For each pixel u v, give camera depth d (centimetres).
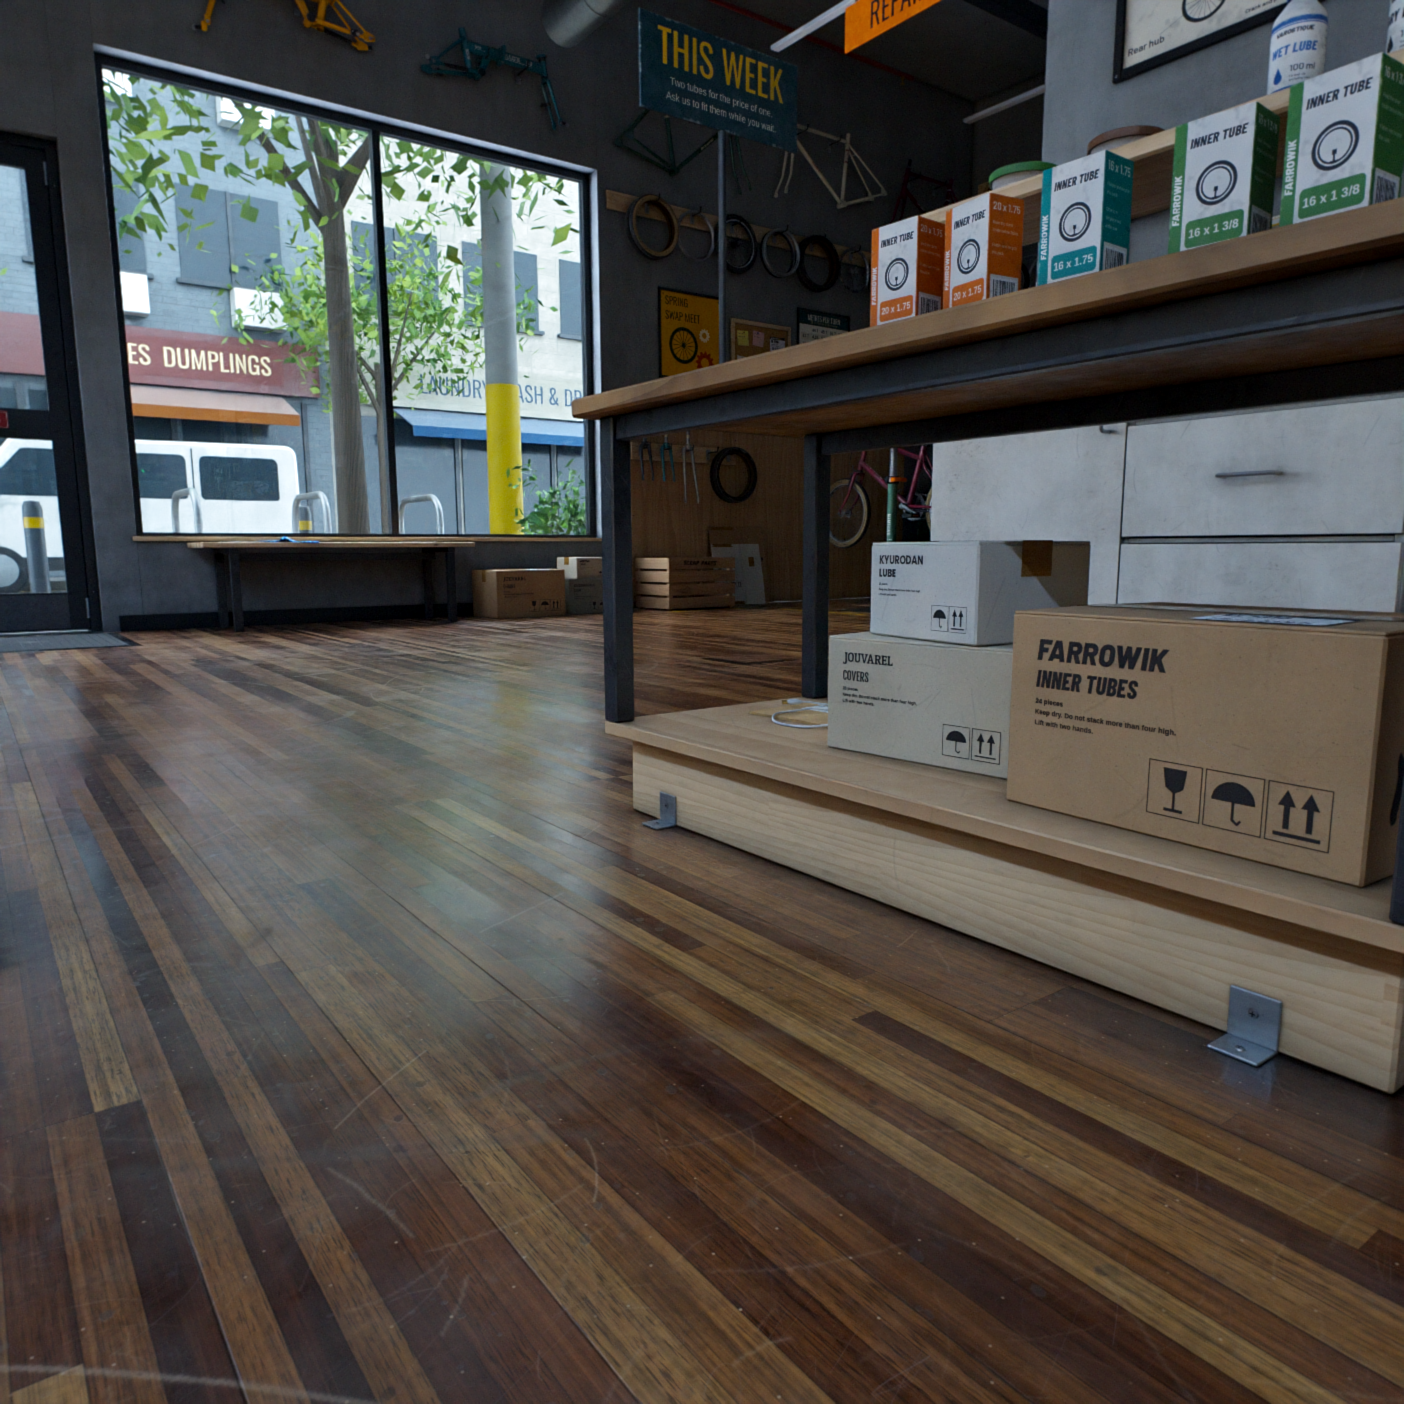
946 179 814.0
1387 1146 68.1
